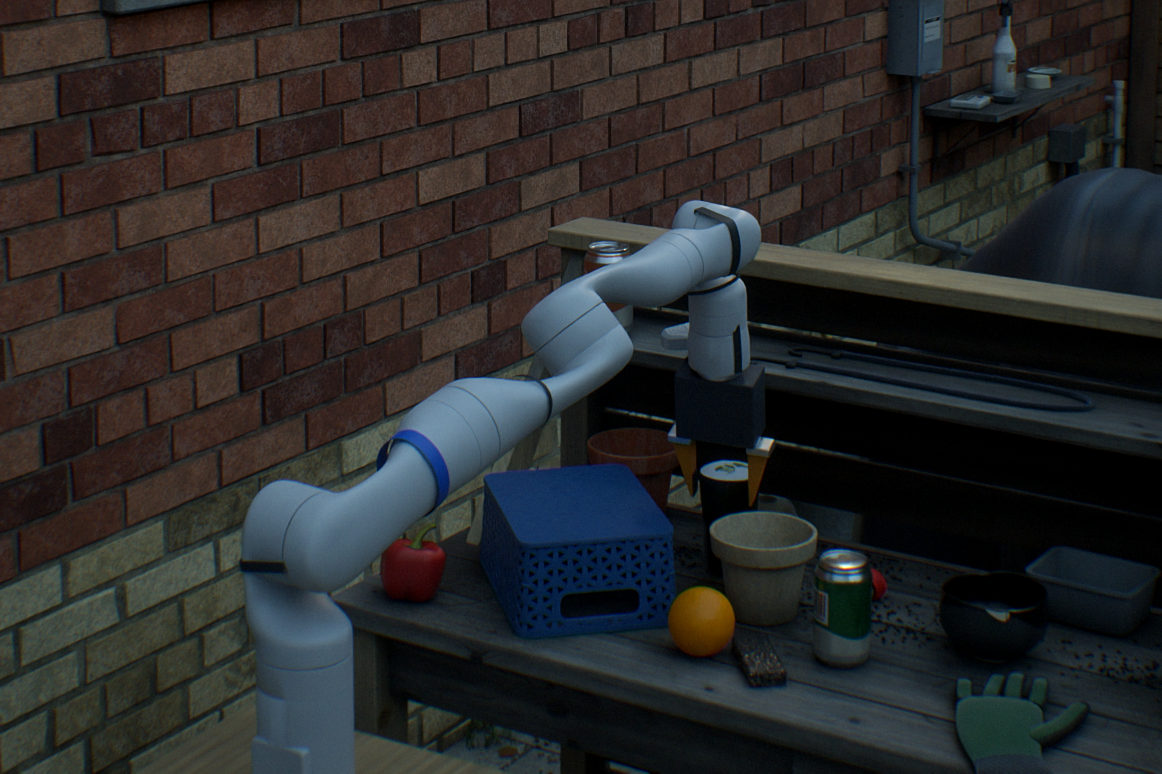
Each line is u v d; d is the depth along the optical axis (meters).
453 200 4.235
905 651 2.604
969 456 2.868
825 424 2.976
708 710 2.474
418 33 4.096
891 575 2.830
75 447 3.427
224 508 3.738
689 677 2.533
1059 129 6.902
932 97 6.119
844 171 5.683
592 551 2.915
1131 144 7.518
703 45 5.002
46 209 3.334
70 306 3.393
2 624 3.327
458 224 4.248
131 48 3.459
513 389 2.268
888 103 5.875
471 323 4.313
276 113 3.767
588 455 3.022
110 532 3.510
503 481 2.841
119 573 3.535
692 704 2.485
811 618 2.699
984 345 2.838
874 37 5.767
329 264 3.923
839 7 5.577
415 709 4.267
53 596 3.414
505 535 2.894
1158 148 7.489
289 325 3.842
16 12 3.251
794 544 2.733
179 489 3.638
